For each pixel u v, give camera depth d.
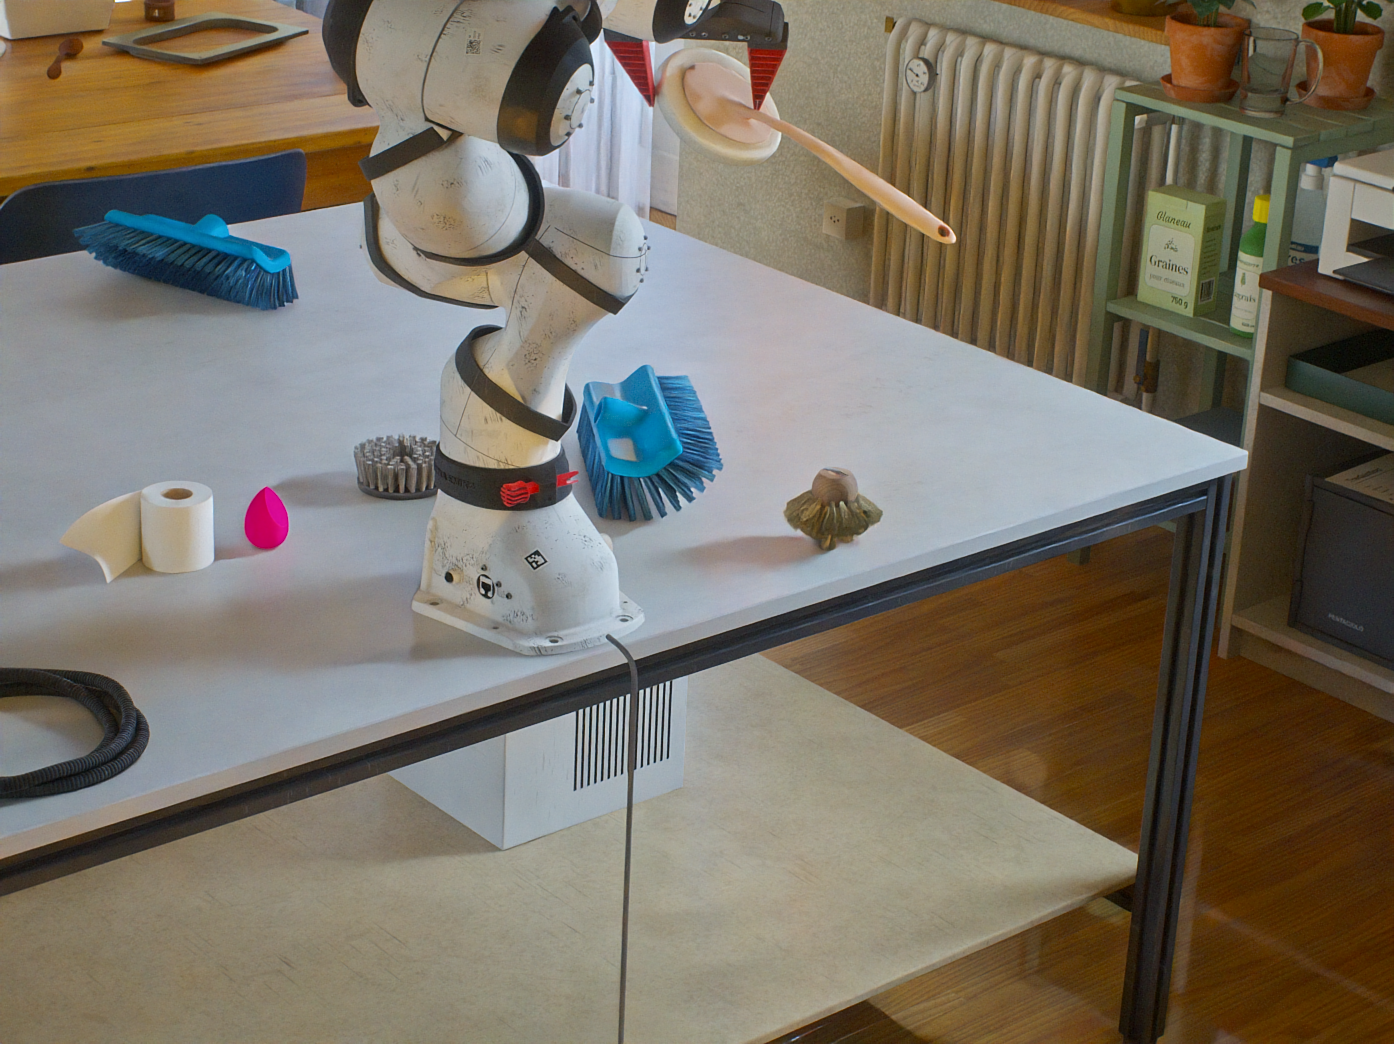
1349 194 4.115
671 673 2.632
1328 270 4.173
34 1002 2.948
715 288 3.547
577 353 3.297
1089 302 4.888
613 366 3.260
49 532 2.745
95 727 2.370
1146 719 4.208
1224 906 3.707
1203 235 4.450
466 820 3.331
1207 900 3.719
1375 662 4.234
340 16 2.209
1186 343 4.942
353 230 3.708
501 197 2.313
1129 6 4.662
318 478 2.904
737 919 3.166
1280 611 4.402
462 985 3.014
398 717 2.418
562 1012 2.974
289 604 2.615
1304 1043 3.411
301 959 3.048
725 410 3.142
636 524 2.828
